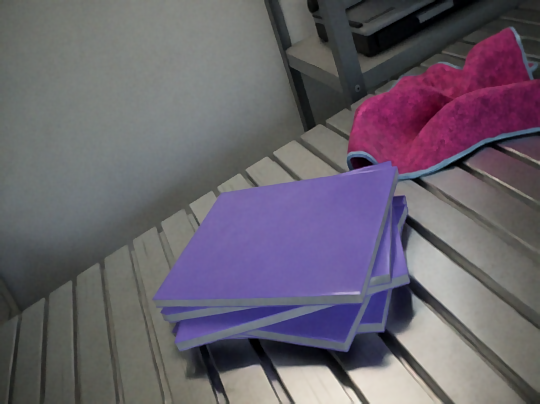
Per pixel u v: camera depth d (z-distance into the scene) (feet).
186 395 1.557
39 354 2.054
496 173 1.781
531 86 1.809
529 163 1.777
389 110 2.188
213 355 1.652
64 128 3.951
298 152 2.530
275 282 1.548
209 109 4.287
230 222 1.929
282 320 1.552
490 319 1.317
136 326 1.942
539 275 1.353
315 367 1.447
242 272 1.654
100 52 3.865
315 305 1.452
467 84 2.033
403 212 1.737
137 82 4.030
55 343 2.071
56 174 4.039
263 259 1.664
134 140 4.165
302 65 3.904
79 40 3.785
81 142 4.029
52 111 3.880
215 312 1.647
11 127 3.809
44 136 3.917
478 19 3.333
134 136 4.155
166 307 1.730
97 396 1.708
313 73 3.738
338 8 2.994
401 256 1.510
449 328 1.355
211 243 1.867
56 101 3.867
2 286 3.974
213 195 2.537
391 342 1.459
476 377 1.202
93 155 4.093
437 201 1.801
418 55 3.272
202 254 1.834
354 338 1.472
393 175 1.738
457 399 1.180
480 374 1.204
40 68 3.751
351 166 2.064
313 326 1.482
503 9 3.373
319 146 2.492
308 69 3.808
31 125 3.857
